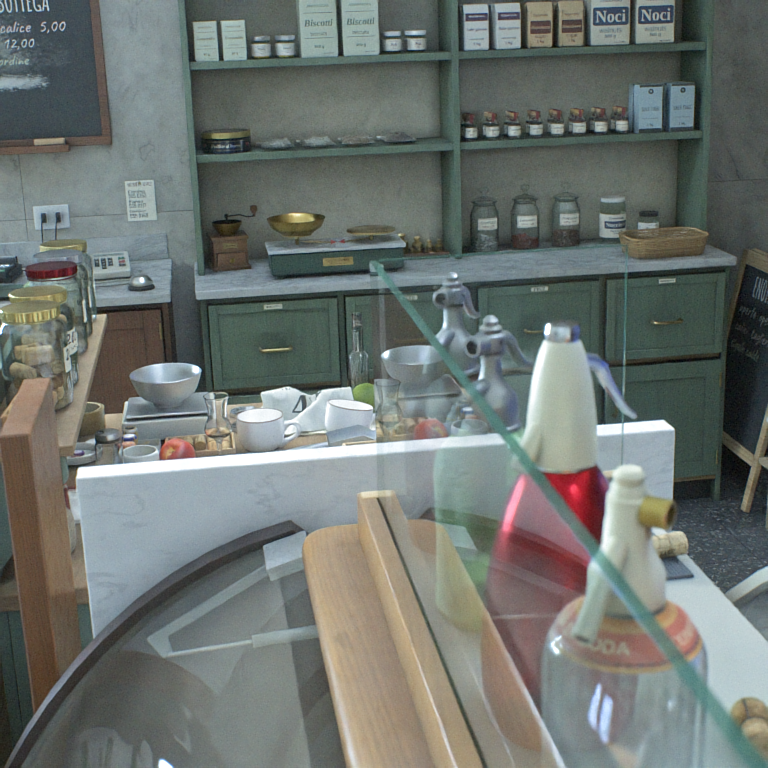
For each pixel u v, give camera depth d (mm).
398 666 1138
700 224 4476
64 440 1921
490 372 1086
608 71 4513
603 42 4267
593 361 911
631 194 4653
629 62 4515
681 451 4451
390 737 1028
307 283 4076
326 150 4216
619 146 4596
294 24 4305
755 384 4479
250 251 4499
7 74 4208
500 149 4533
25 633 1650
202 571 1525
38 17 4173
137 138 4346
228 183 4421
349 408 2604
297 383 4164
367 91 4405
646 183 4650
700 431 4440
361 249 4152
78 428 1995
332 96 4391
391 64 4391
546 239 4652
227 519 1547
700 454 4466
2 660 1977
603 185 4628
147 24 4247
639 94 4334
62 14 4182
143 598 1543
